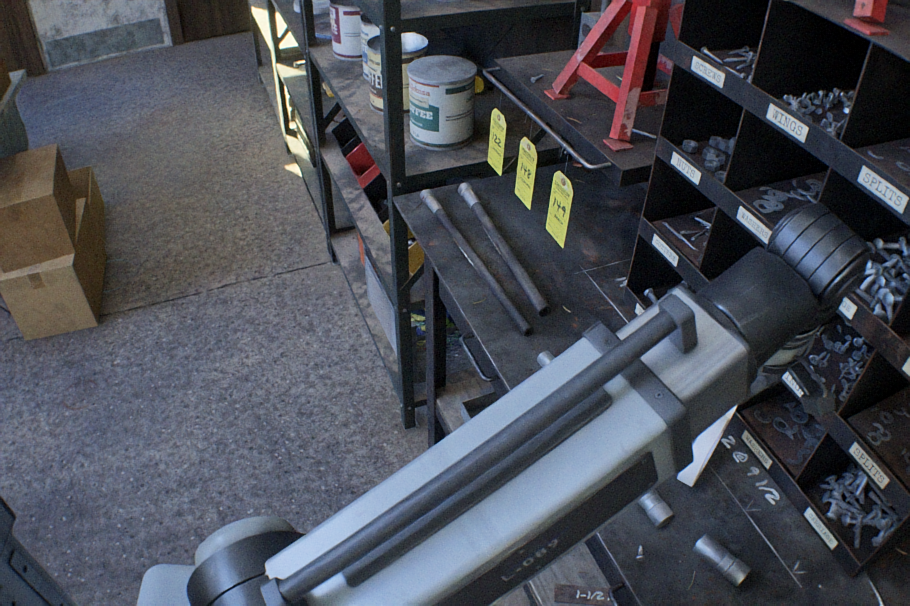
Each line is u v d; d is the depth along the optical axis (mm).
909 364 595
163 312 2458
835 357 804
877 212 736
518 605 1639
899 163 608
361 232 1972
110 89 4054
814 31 704
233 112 3735
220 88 3998
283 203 3016
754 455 865
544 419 378
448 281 1143
